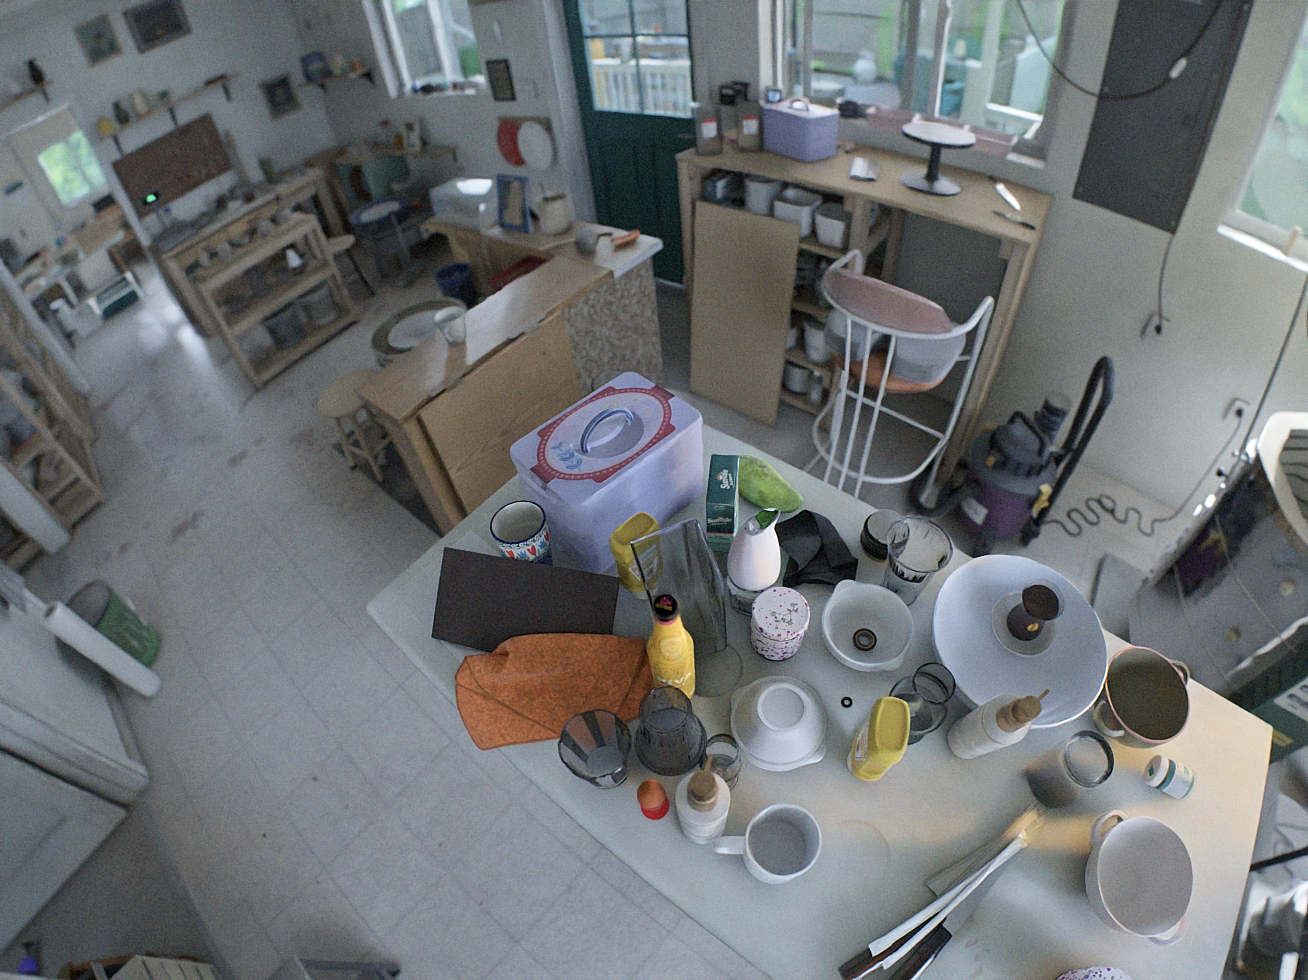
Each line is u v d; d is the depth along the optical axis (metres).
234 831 1.649
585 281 2.124
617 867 1.534
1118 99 1.341
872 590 0.787
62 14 2.455
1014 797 0.619
